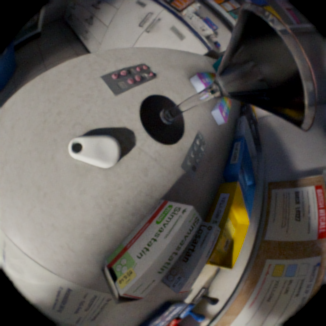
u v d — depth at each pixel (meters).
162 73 0.169
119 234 0.097
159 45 0.459
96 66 0.095
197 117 0.216
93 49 0.621
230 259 0.235
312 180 0.192
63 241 0.058
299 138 0.355
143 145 0.132
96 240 0.080
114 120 0.111
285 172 0.336
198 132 0.209
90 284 0.055
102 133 0.102
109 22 0.362
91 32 0.452
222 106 0.264
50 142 0.066
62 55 0.509
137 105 0.131
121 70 0.118
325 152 0.170
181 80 0.203
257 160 0.493
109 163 0.094
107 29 0.422
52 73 0.057
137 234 0.099
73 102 0.081
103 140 0.092
